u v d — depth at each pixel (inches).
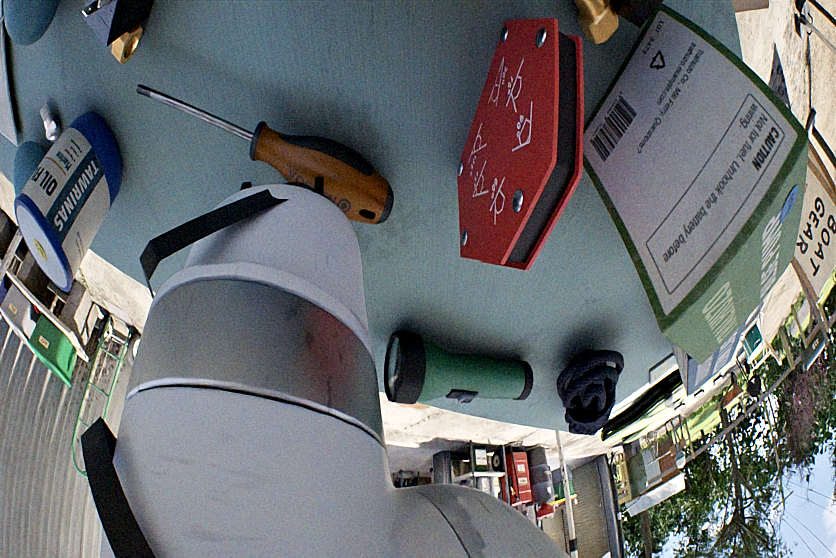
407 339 10.90
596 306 11.50
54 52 2.50
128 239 8.02
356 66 5.61
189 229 2.53
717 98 2.69
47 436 34.43
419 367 10.51
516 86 4.45
